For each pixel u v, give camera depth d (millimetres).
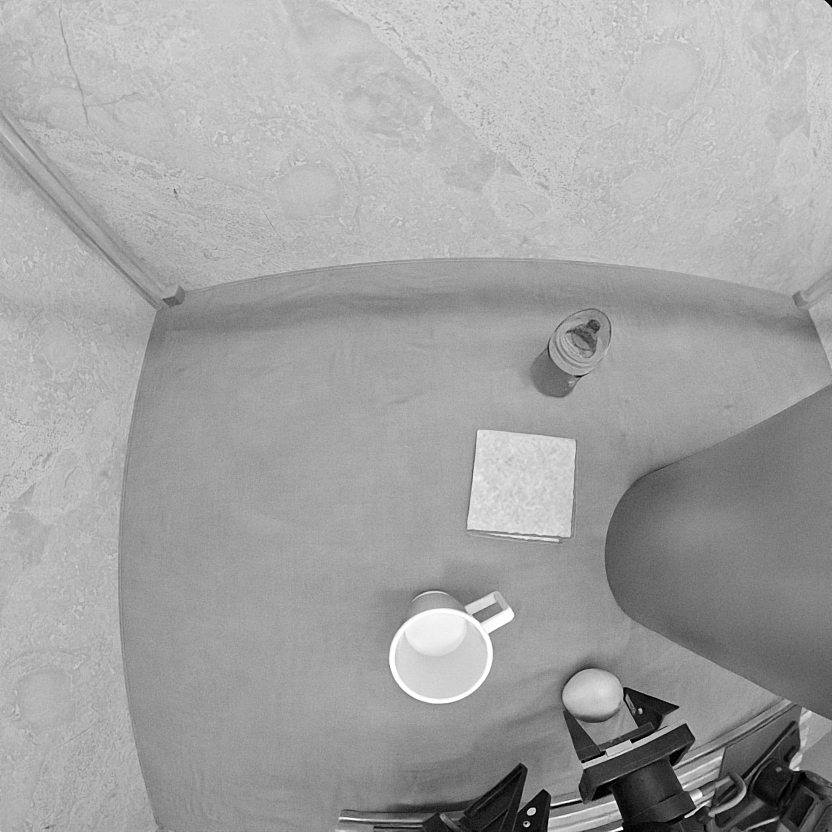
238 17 151
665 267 457
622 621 327
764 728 207
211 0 129
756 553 134
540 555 360
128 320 430
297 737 310
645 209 352
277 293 482
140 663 338
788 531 113
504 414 409
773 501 131
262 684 332
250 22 158
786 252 343
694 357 415
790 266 369
